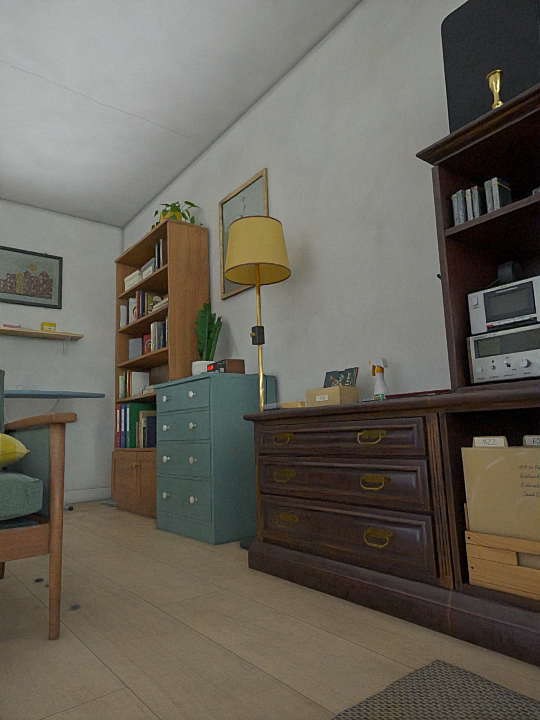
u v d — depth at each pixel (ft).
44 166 11.598
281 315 8.595
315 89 8.245
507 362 4.070
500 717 2.787
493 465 3.893
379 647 3.740
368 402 4.713
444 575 4.080
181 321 10.053
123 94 9.285
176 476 8.471
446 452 4.136
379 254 6.911
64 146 10.843
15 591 5.524
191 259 10.416
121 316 12.281
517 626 3.516
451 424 4.205
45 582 5.817
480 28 4.669
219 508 7.512
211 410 7.682
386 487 4.546
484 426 4.528
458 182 4.808
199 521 7.761
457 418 4.275
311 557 5.272
